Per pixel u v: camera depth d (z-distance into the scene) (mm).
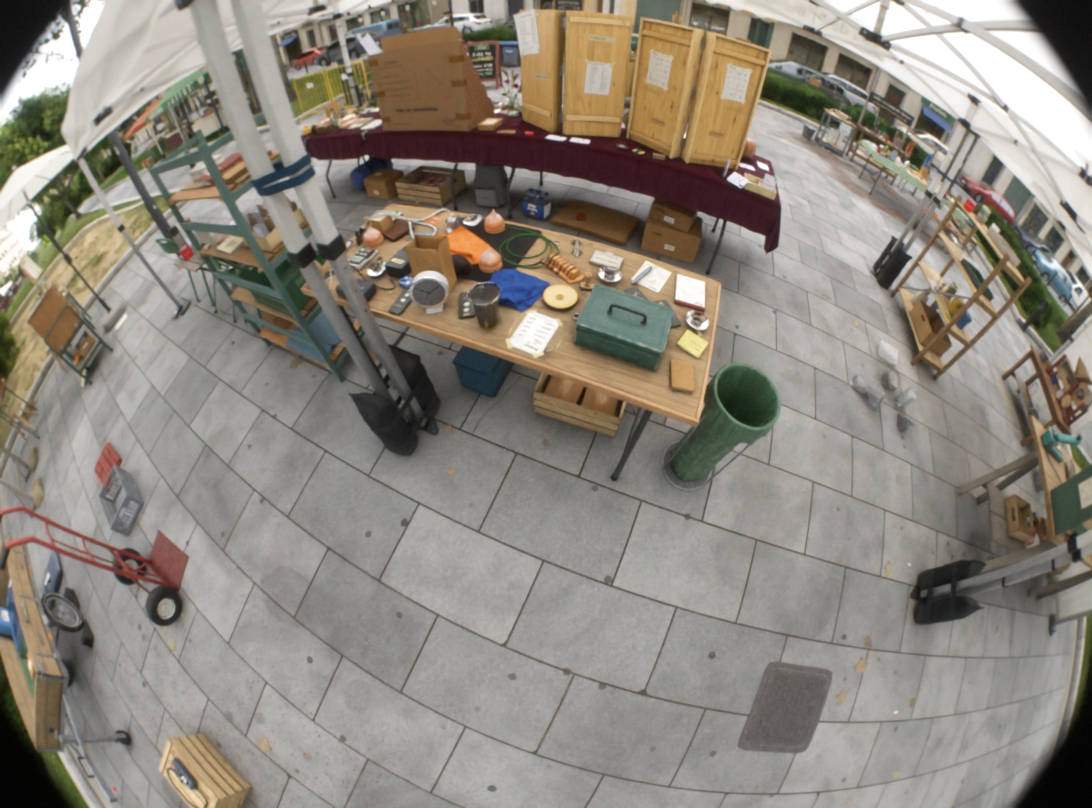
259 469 1628
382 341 1214
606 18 1258
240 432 1735
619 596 1385
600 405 1670
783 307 2227
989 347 2244
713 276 2346
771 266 2457
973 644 915
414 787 922
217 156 1006
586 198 2816
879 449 1677
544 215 2572
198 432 1725
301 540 1461
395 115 2012
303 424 1768
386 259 1300
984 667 785
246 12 264
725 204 1792
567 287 1182
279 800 745
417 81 1742
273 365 1972
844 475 1610
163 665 976
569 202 2726
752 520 1524
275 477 1611
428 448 1714
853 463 1642
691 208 1880
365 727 1052
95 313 2581
